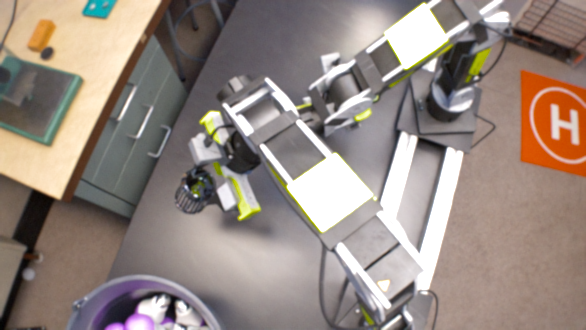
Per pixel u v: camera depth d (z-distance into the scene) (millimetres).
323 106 623
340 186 426
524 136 1667
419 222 879
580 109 1698
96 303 649
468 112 888
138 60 944
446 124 881
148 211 909
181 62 1849
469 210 1591
